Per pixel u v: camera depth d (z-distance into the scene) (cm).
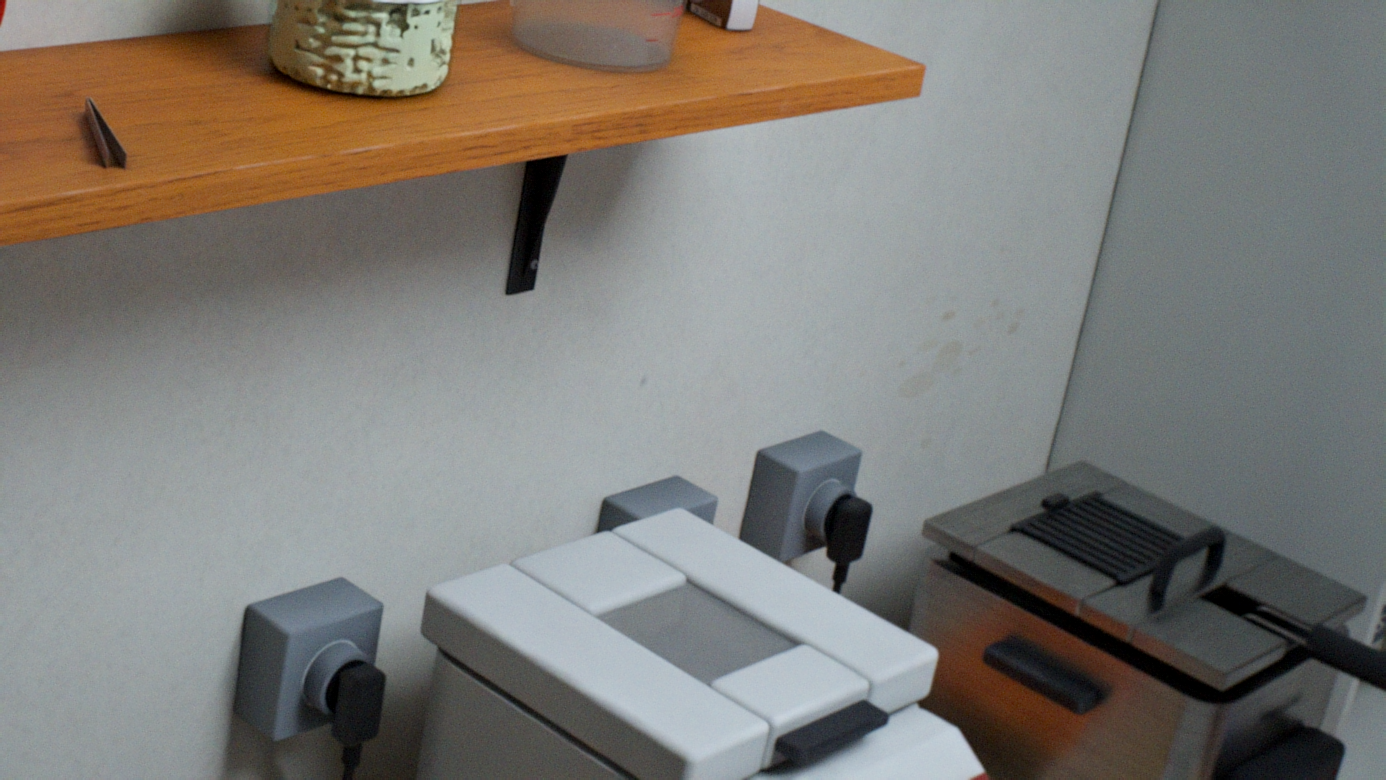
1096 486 206.2
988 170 201.8
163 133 120.3
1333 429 203.9
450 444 166.5
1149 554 193.6
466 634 153.9
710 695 147.5
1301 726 190.8
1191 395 214.1
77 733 151.7
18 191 109.7
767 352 188.6
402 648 170.6
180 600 153.8
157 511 149.8
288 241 149.5
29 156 114.4
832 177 186.5
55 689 149.1
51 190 110.4
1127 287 217.8
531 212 163.5
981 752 193.9
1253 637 182.4
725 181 177.4
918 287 200.5
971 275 205.6
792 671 151.6
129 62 131.0
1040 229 211.1
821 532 191.1
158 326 144.6
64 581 146.5
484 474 170.1
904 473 209.3
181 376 147.3
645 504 179.9
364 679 155.6
